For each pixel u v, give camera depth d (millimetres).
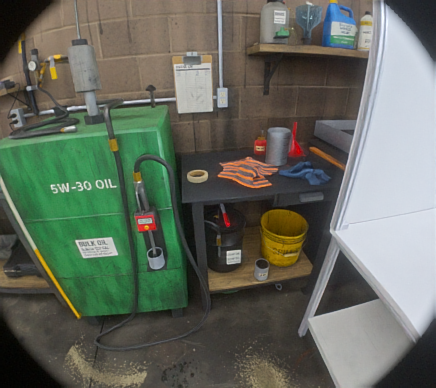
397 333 947
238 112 1436
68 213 860
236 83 1345
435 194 868
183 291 1195
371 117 605
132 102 1287
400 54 550
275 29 1035
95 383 978
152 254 1000
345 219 832
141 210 825
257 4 1141
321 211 1422
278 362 1093
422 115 660
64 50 1102
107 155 773
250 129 1502
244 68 1308
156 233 968
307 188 993
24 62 1036
